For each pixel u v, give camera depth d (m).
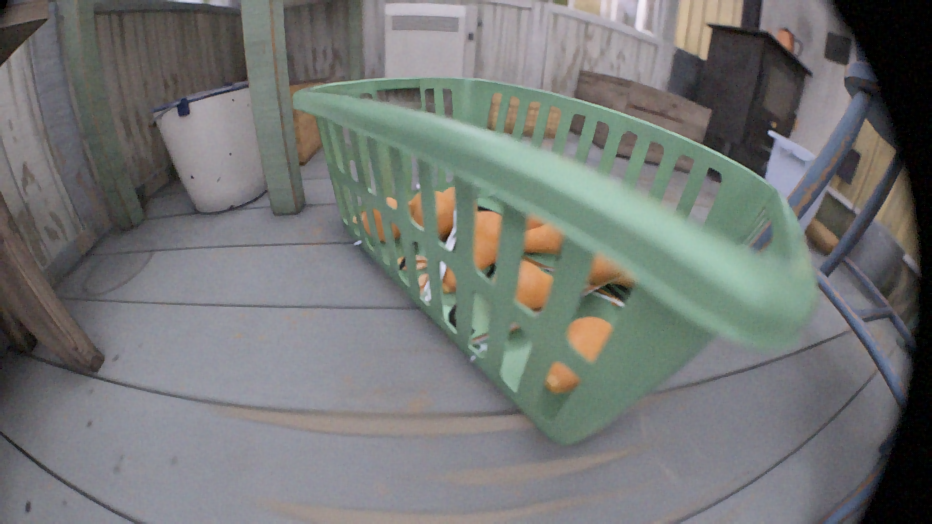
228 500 0.200
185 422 0.249
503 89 0.502
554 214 0.122
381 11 1.057
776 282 0.065
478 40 1.153
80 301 0.366
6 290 0.172
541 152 0.131
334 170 0.422
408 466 0.242
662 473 0.216
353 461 0.243
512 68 1.233
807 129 0.687
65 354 0.247
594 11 2.506
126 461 0.201
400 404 0.288
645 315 0.126
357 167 0.343
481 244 0.381
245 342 0.336
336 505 0.212
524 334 0.353
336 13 1.050
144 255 0.472
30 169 0.293
